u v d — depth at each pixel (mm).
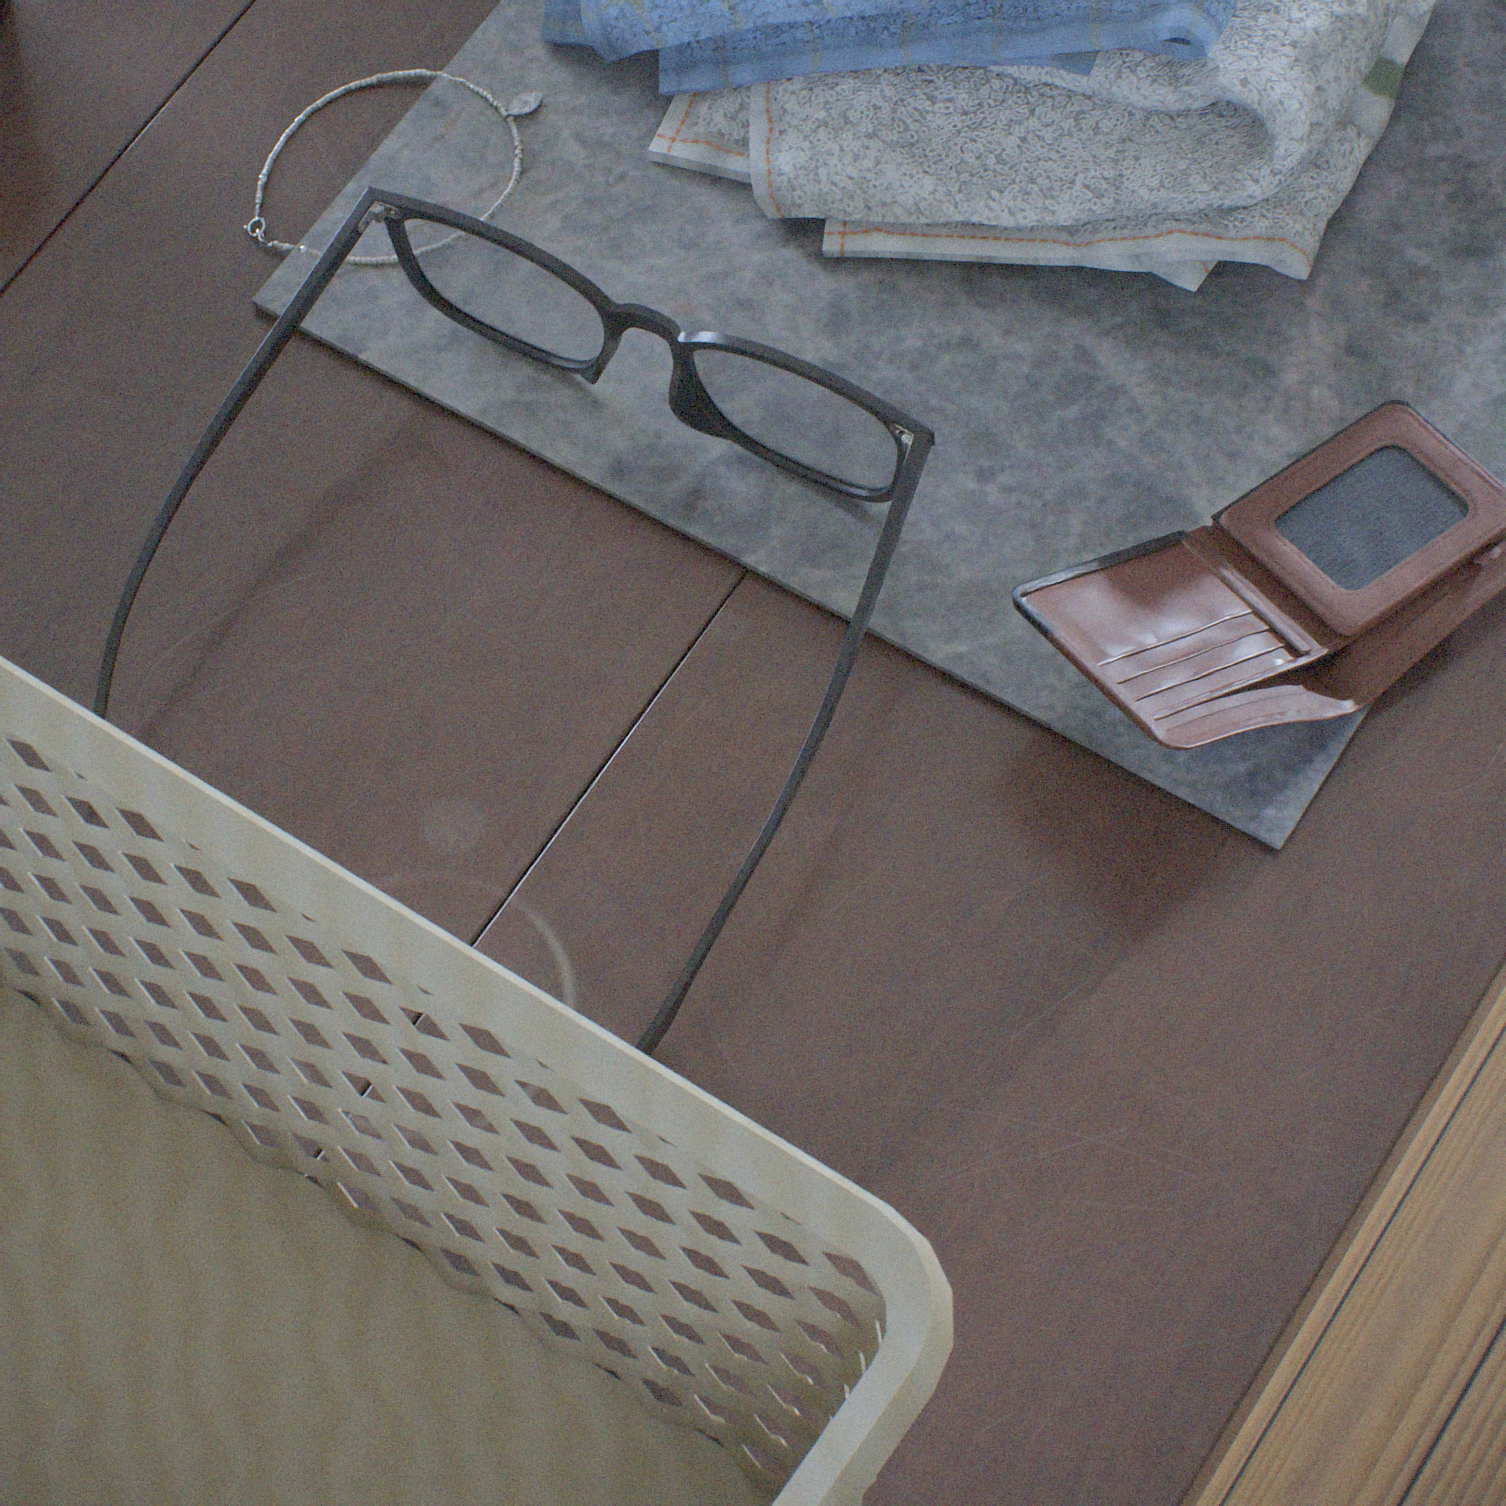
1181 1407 902
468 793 977
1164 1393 903
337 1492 889
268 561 1009
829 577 1002
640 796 977
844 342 1036
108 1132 931
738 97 1065
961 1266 918
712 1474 891
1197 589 979
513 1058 833
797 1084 940
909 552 1005
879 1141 933
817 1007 950
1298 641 976
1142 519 1010
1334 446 1010
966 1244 921
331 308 1042
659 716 987
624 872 967
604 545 1011
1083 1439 898
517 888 965
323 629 1000
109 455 1025
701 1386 882
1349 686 985
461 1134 864
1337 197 1041
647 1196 834
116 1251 917
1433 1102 962
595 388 1029
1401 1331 1722
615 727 986
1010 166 1037
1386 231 1051
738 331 1037
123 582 1007
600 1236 922
